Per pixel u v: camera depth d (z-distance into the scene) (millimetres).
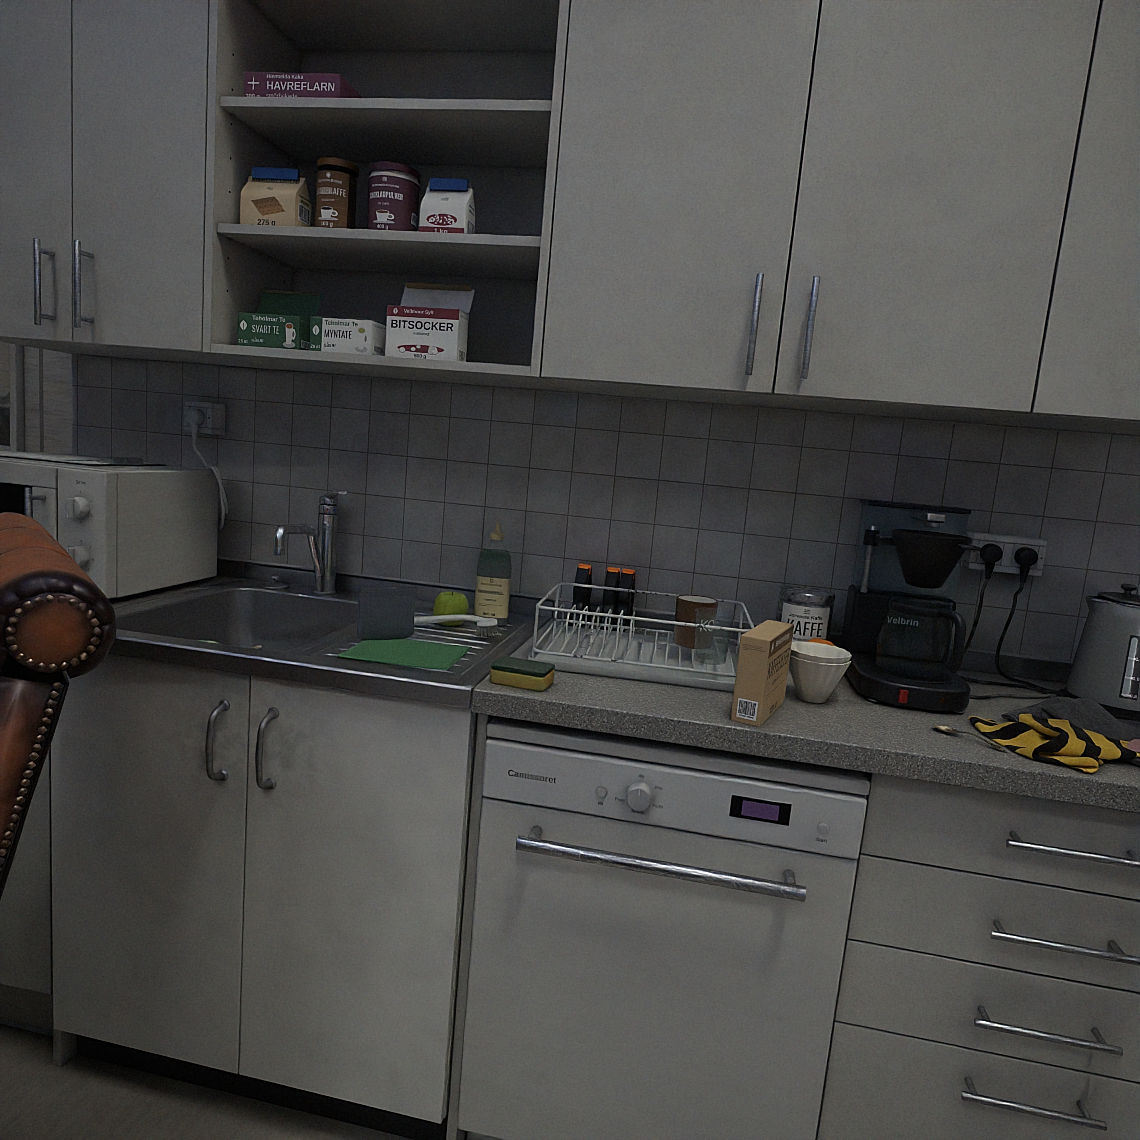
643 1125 1320
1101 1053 1193
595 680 1373
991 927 1200
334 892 1379
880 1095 1266
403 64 1741
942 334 1336
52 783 1461
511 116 1459
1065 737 1165
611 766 1246
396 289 1808
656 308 1417
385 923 1368
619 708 1233
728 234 1379
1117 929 1166
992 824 1180
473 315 1783
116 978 1491
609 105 1388
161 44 1526
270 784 1361
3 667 825
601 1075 1322
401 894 1355
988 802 1177
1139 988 1171
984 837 1185
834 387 1378
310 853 1378
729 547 1765
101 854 1461
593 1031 1315
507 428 1825
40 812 1503
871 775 1207
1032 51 1260
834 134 1328
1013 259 1302
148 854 1441
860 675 1419
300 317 1592
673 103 1368
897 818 1205
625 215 1407
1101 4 1237
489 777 1287
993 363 1327
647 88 1373
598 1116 1333
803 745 1178
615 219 1411
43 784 1493
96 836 1458
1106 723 1288
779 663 1266
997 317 1317
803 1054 1252
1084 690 1417
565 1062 1332
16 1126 1436
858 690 1423
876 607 1544
